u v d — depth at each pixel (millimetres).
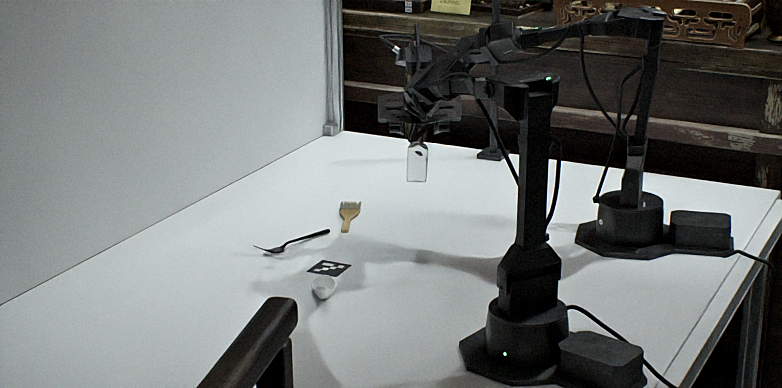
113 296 2243
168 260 2400
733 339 3037
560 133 3083
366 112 3318
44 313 2177
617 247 2421
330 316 2159
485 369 1950
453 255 2414
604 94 3001
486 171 2890
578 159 3082
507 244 2466
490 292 2249
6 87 2149
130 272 2346
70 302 2220
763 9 2898
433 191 2763
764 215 2606
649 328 2105
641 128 2386
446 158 2984
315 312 2175
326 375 1956
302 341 2069
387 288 2269
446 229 2545
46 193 2278
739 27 2936
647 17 2291
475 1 3196
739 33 2770
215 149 2746
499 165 2931
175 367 1984
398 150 3046
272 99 2928
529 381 1916
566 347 1919
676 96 2922
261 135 2907
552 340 1945
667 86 2925
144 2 2453
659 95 2940
